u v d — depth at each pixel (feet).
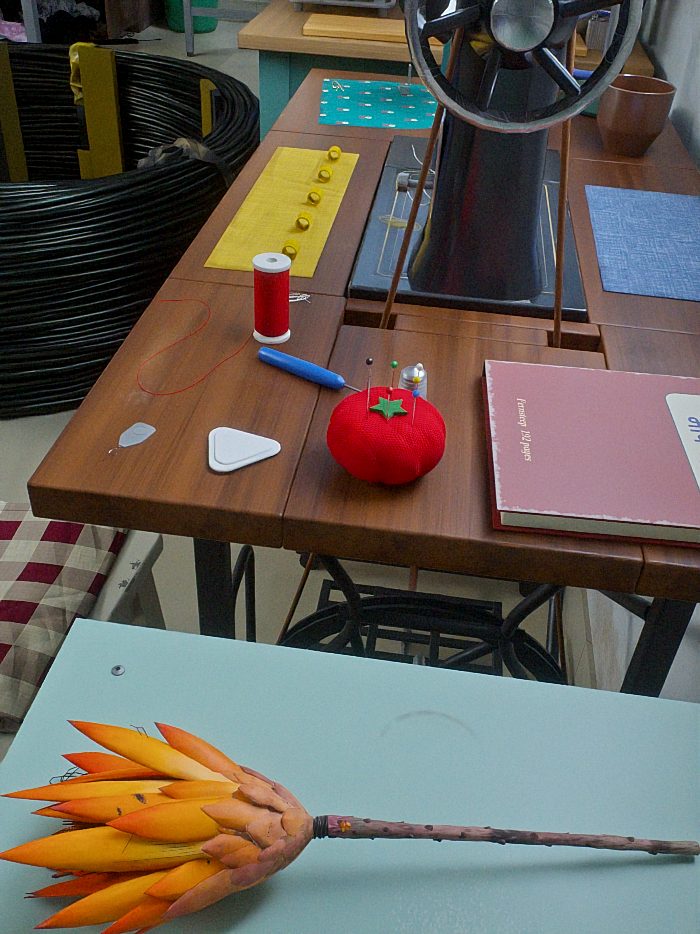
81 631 1.453
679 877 1.168
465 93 1.910
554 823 1.221
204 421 1.718
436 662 4.092
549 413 1.715
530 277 2.141
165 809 1.054
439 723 1.344
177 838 1.040
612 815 1.235
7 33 14.147
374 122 3.323
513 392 1.769
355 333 2.025
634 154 3.157
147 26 15.621
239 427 1.707
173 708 1.342
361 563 5.045
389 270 2.240
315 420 1.739
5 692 2.325
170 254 5.762
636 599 2.403
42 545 2.839
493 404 1.730
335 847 1.178
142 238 5.649
